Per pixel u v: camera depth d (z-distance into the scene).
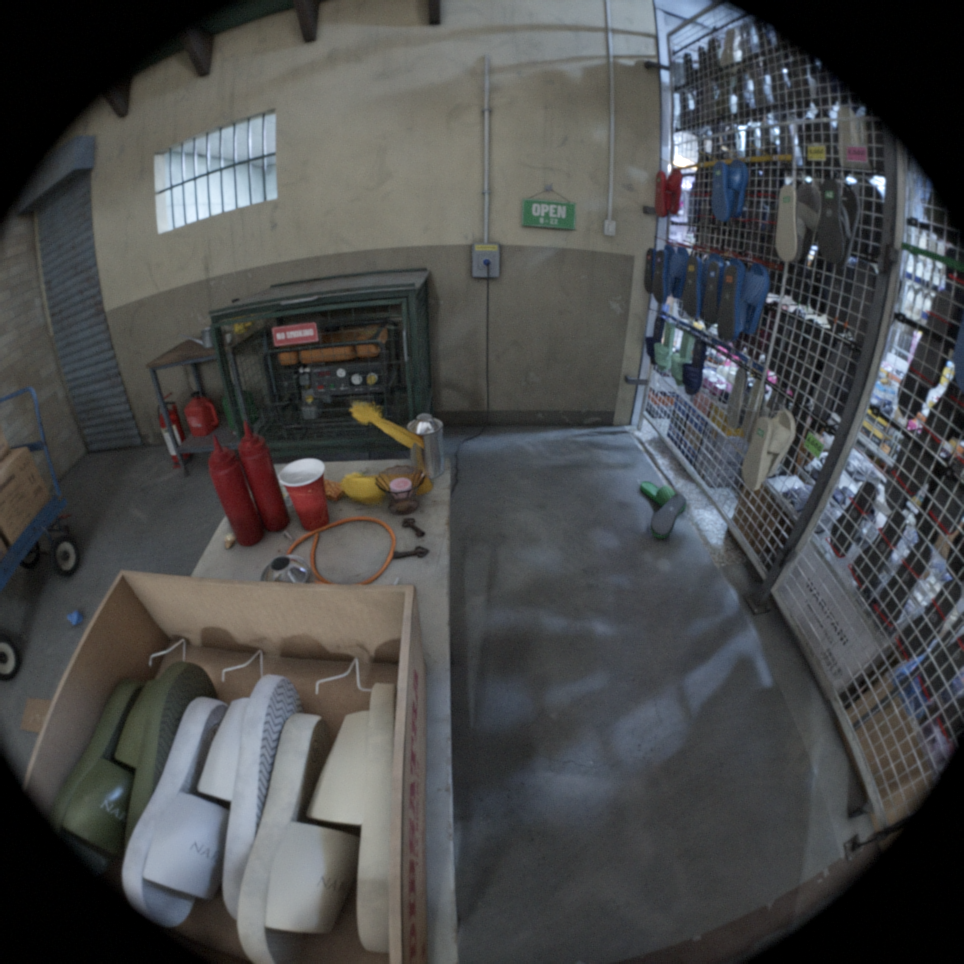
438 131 1.609
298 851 0.211
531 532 1.829
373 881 0.206
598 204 1.874
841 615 1.002
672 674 1.209
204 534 1.768
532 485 2.127
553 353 2.407
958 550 0.537
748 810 0.757
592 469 2.256
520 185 1.815
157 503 1.965
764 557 1.641
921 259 1.687
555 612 1.462
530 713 1.133
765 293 1.190
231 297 2.041
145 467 2.303
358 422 1.981
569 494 2.063
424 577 0.604
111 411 2.337
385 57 1.289
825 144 0.640
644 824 0.800
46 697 0.845
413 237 1.967
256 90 1.284
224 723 0.296
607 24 1.133
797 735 0.918
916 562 0.649
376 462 0.868
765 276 1.152
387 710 0.322
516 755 1.018
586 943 0.521
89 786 0.188
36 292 1.577
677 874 0.649
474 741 1.057
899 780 0.507
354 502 0.753
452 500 2.021
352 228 1.904
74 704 0.243
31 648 0.996
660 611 1.440
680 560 1.660
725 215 1.204
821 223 0.734
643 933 0.516
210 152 2.280
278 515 0.666
